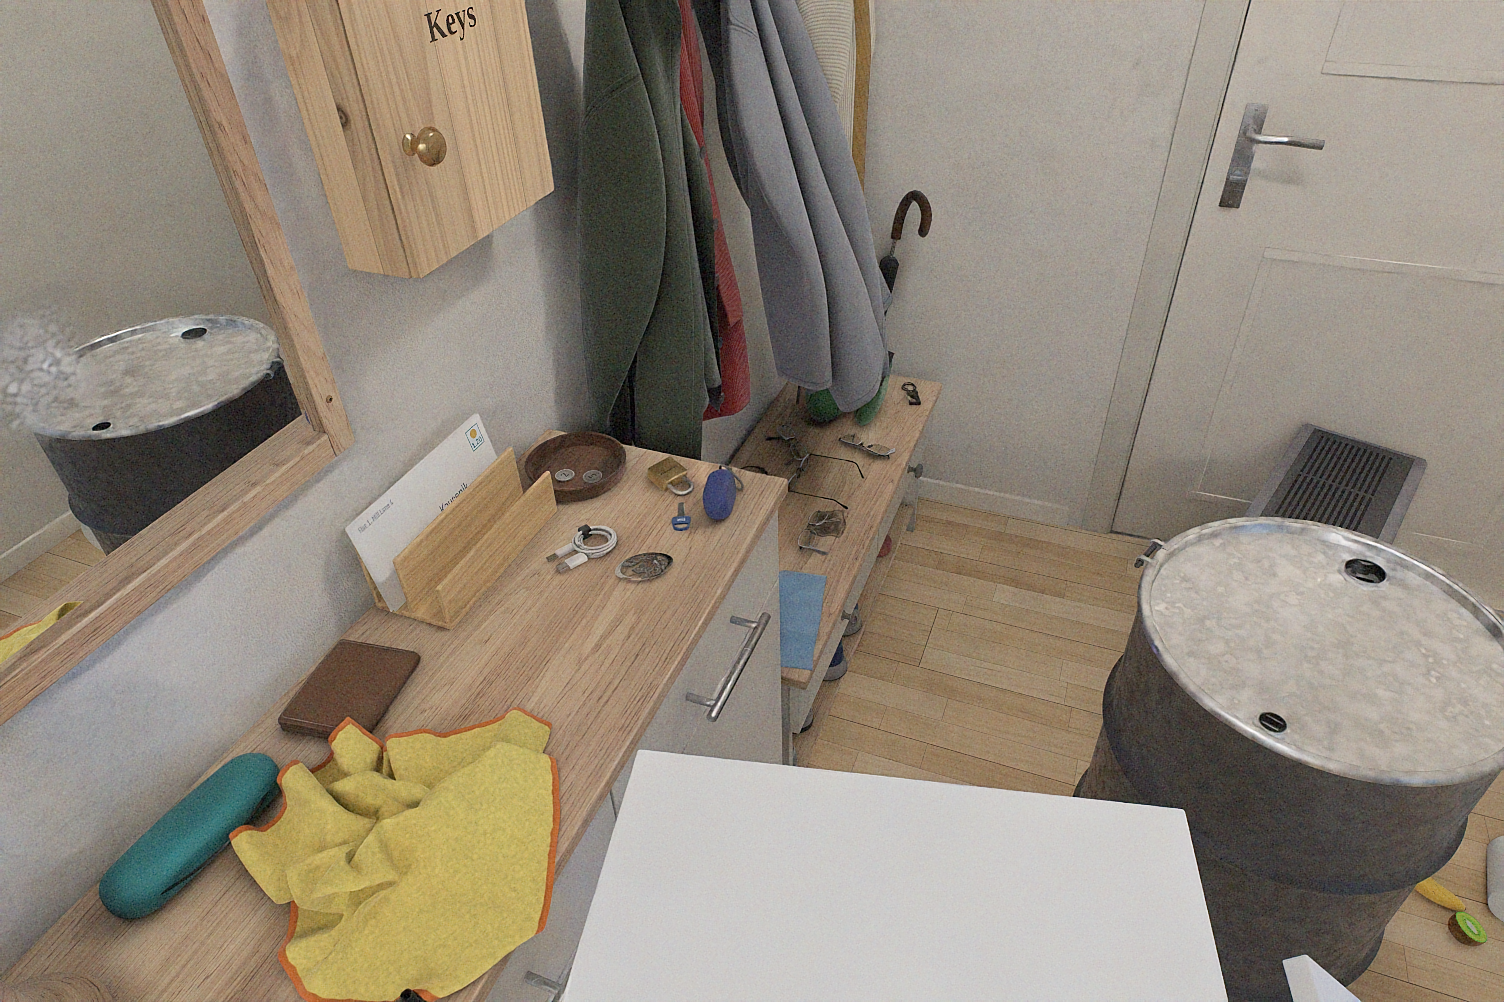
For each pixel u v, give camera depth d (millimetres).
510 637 1011
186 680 865
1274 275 2013
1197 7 1786
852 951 452
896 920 464
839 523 1881
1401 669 1216
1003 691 2125
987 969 444
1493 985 1598
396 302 1017
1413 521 2215
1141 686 1299
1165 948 449
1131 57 1874
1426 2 1661
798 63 1493
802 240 1488
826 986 440
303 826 819
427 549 1029
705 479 1222
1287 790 1140
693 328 1297
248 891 791
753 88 1398
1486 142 1746
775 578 1303
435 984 713
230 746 930
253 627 926
